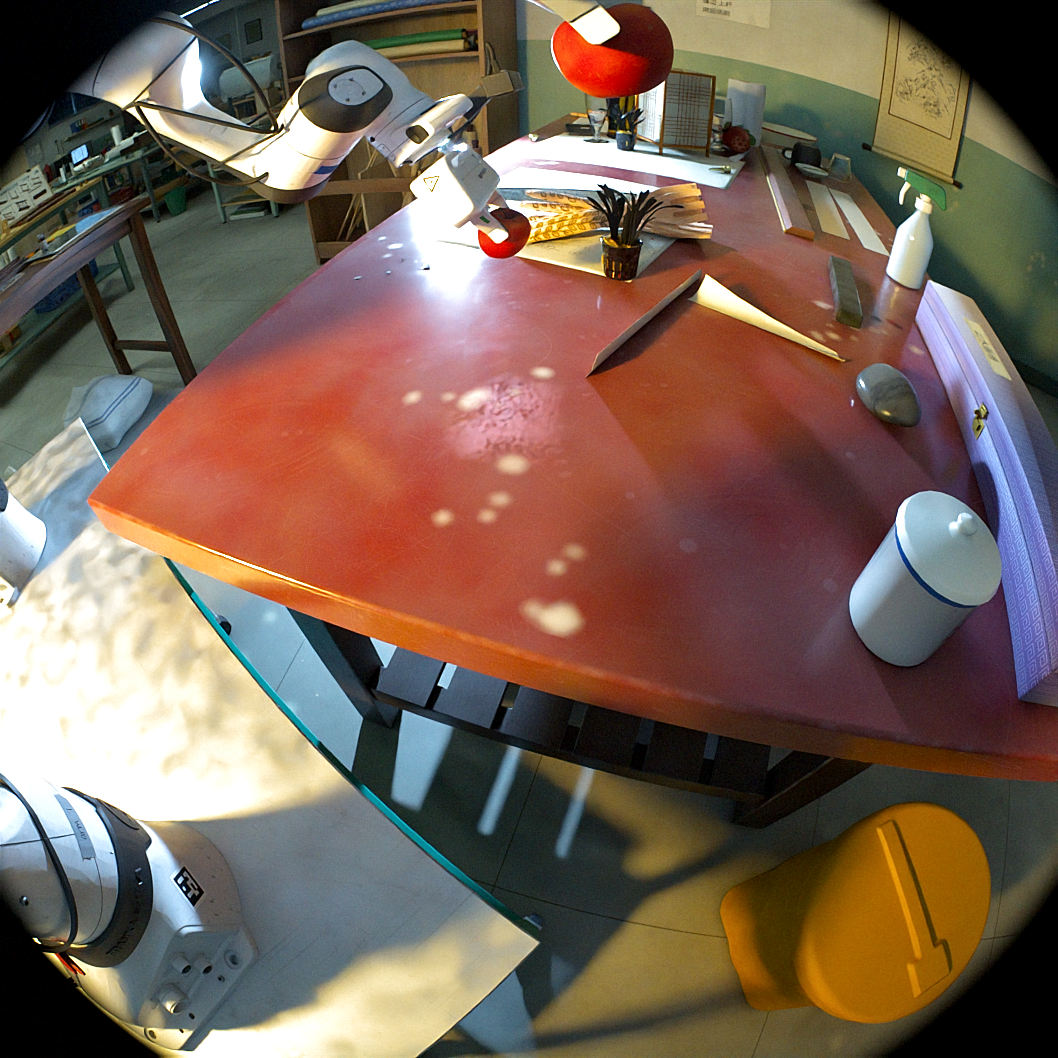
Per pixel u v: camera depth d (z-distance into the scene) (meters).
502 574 0.408
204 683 0.457
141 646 0.478
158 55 0.282
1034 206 1.381
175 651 0.476
